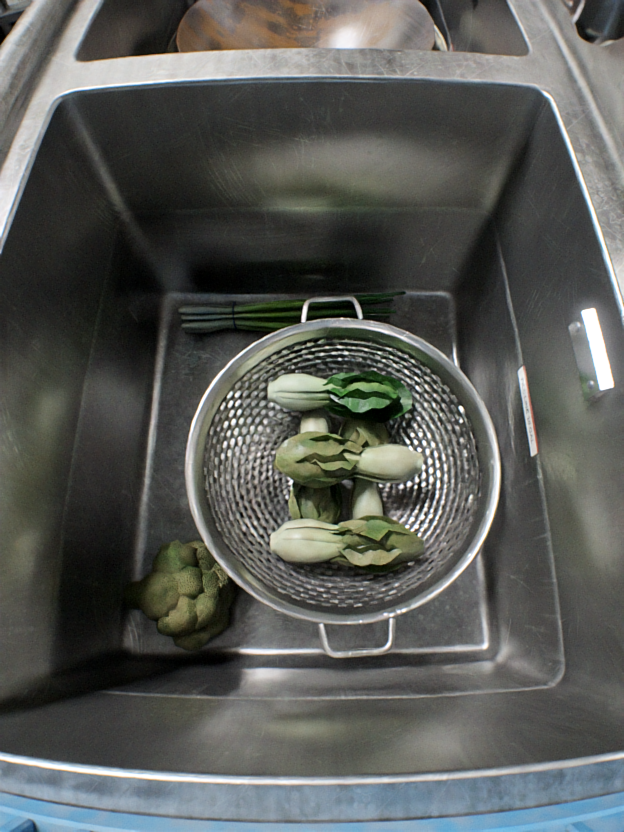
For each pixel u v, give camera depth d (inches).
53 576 15.24
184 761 8.92
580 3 9.57
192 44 23.60
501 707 12.50
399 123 16.67
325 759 9.20
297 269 25.09
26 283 13.88
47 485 15.12
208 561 19.54
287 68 15.12
